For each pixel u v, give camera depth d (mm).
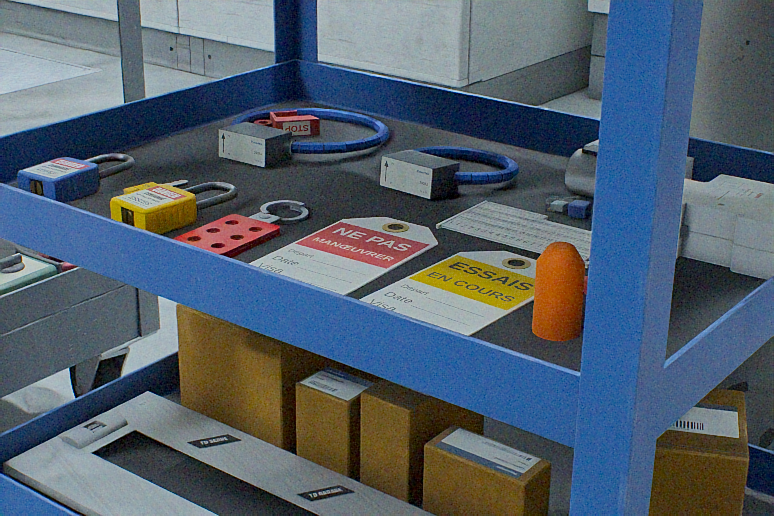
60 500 920
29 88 2853
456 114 1033
